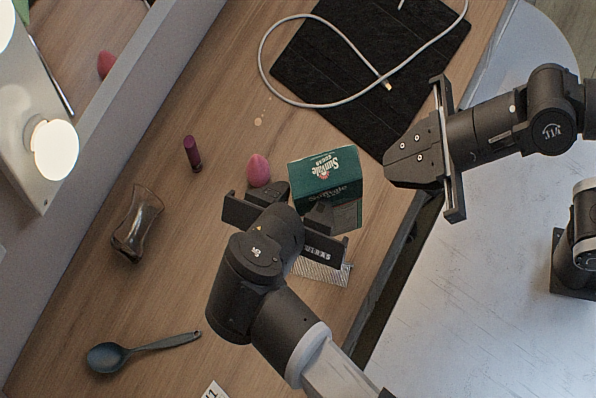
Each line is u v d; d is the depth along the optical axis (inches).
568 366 45.36
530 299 46.66
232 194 34.83
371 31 52.46
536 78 34.28
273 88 51.18
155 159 49.49
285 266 31.38
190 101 50.85
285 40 52.38
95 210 48.24
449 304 46.52
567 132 33.31
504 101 34.50
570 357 45.53
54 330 45.79
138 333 45.83
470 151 35.29
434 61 51.75
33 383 44.70
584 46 89.30
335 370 27.80
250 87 51.20
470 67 51.84
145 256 47.39
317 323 28.26
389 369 45.25
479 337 45.89
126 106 46.98
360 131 50.02
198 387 44.86
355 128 50.08
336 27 52.54
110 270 47.07
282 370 28.06
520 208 48.53
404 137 37.58
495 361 45.44
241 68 51.66
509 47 67.99
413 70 51.51
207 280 46.94
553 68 34.25
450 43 52.23
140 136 50.12
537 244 47.78
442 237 47.86
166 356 45.42
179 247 47.59
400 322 46.15
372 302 51.53
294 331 27.82
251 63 51.79
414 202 52.52
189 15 49.78
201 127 50.24
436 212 82.32
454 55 52.13
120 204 48.48
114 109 45.79
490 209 48.48
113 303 46.40
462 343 45.77
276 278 29.17
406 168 37.13
